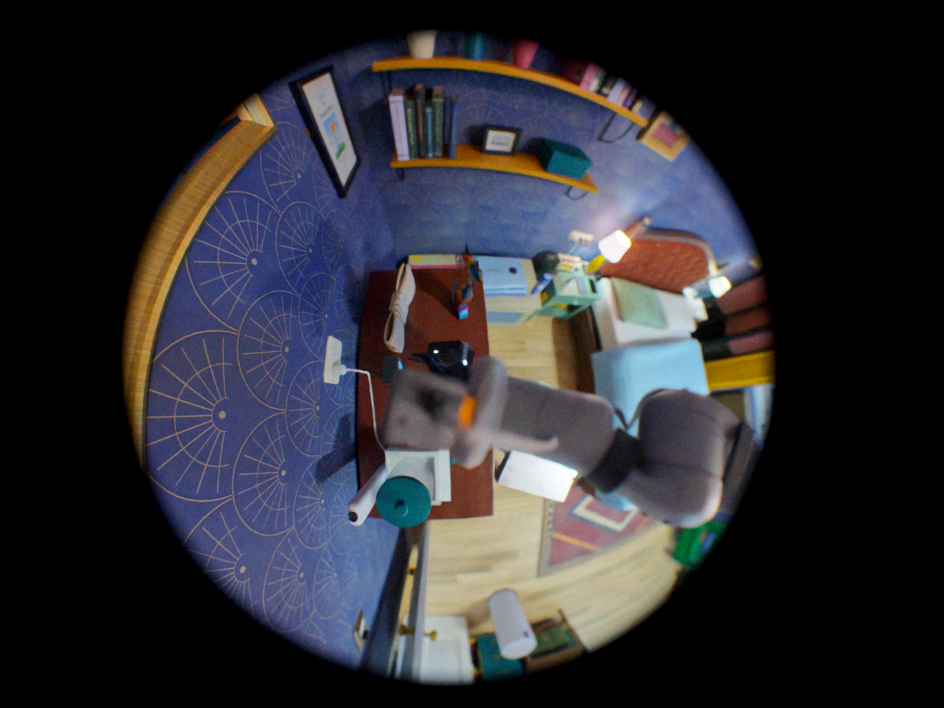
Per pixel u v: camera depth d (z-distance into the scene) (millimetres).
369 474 604
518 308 1353
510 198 888
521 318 1529
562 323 1835
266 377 277
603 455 103
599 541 1358
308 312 407
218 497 143
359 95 361
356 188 570
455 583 1256
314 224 381
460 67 245
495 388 136
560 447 125
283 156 221
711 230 664
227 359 196
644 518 1401
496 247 1315
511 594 1176
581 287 1242
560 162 530
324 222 422
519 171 585
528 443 78
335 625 243
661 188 579
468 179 784
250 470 210
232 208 163
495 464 743
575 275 1261
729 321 1261
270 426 274
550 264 1274
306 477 350
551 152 505
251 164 165
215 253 157
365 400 658
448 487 555
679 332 1279
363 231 701
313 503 351
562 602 1180
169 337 110
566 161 519
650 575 1190
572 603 1168
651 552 1284
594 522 1411
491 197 891
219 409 176
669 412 90
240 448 201
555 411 135
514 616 919
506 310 1380
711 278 1144
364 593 440
